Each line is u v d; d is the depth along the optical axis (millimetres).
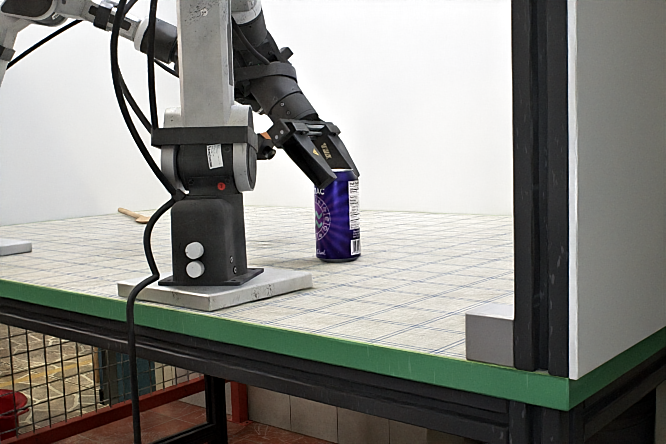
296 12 1892
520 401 557
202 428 2123
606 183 552
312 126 1089
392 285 888
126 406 2403
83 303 896
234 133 837
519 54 532
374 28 1753
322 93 1865
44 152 1792
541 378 544
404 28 1703
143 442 2638
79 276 1018
